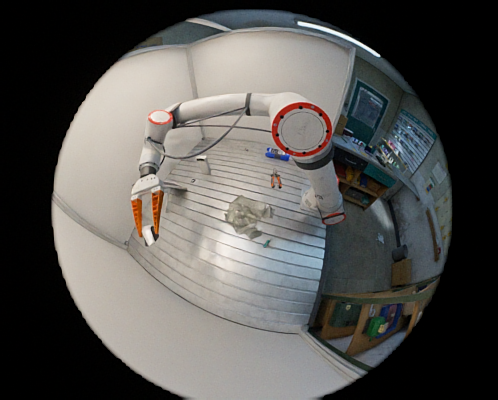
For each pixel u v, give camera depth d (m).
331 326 0.515
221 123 0.934
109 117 0.180
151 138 0.241
